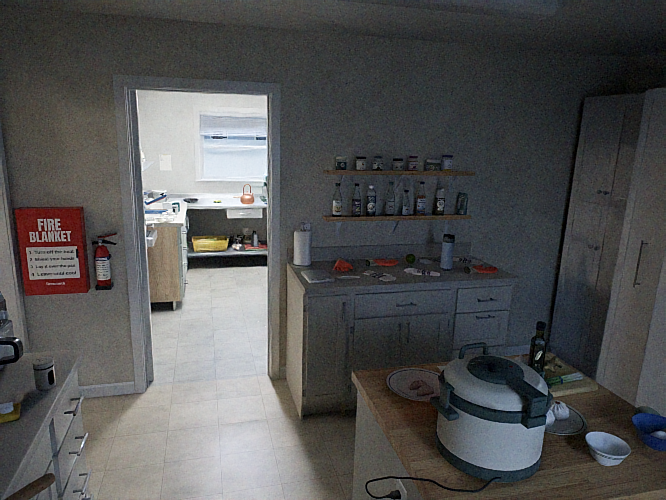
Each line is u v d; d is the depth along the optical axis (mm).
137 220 3192
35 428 1478
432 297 3123
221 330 4500
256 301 5289
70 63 2843
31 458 1394
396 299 3061
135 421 3073
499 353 3363
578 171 3718
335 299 2956
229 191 6894
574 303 3813
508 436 1251
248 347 4166
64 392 1731
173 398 3347
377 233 3584
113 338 3283
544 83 3635
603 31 2896
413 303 3098
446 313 3178
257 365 3852
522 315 4091
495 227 3823
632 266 3096
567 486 1299
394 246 3621
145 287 3381
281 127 3231
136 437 2915
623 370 3188
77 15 2796
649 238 2971
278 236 3385
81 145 2959
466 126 3560
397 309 3080
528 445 1272
